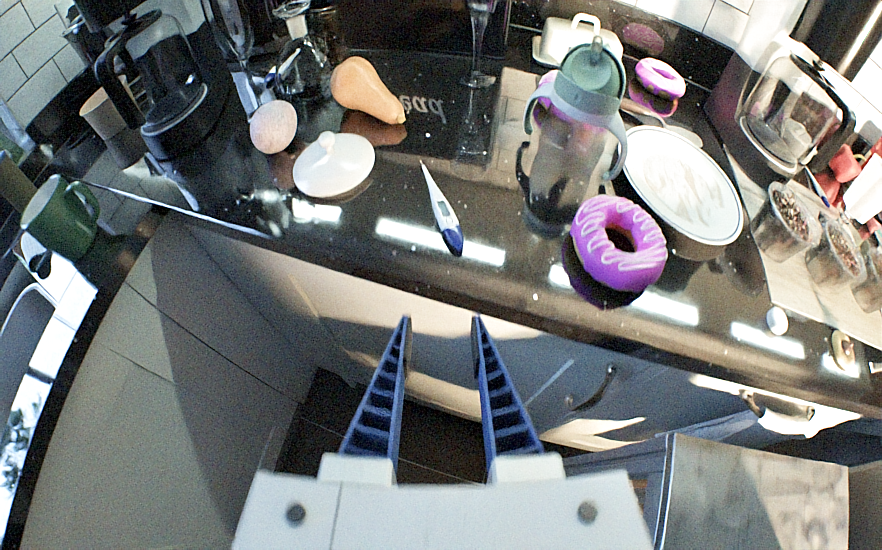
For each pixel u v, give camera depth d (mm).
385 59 505
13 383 314
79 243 294
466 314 384
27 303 346
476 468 1023
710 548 243
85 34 338
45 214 233
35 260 298
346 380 1051
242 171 373
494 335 408
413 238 324
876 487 493
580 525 78
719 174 379
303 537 73
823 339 273
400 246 319
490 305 298
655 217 350
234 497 680
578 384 467
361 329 574
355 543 74
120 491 345
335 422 1079
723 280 311
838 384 244
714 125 459
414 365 658
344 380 1152
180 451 493
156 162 393
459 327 419
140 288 374
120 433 354
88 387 293
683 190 368
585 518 78
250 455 742
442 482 1000
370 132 404
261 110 340
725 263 322
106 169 397
